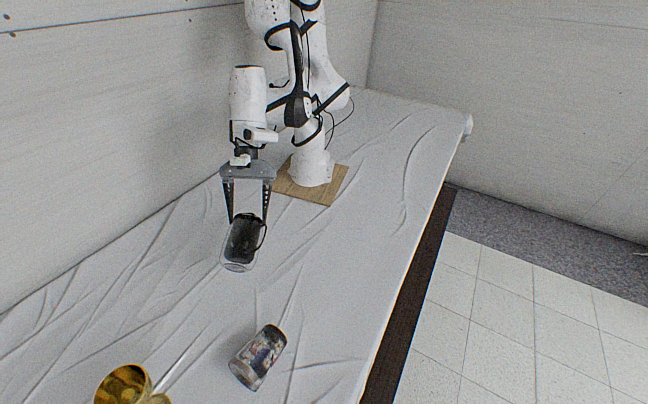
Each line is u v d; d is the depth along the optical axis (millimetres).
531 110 1843
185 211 964
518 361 1344
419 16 1860
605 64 1558
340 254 858
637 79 1530
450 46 1868
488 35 1739
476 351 1370
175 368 606
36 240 681
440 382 1262
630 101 1591
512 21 1649
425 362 1323
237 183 1099
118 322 675
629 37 1461
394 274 799
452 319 1488
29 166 620
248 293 747
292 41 679
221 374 602
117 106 732
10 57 537
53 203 684
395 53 2059
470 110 2023
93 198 761
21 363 601
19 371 590
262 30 688
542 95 1771
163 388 578
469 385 1258
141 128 808
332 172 1149
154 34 748
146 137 831
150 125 828
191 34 839
